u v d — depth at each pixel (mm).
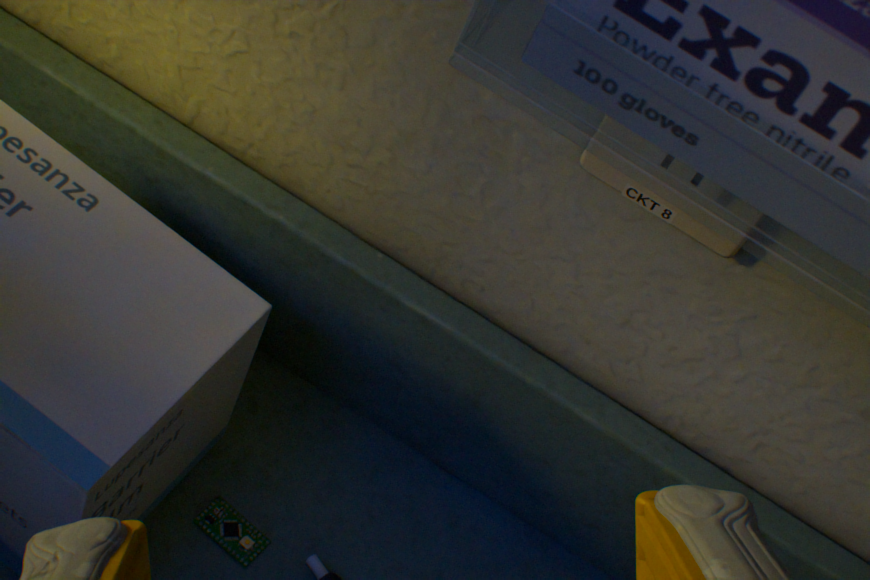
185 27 639
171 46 652
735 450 650
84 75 677
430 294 665
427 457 731
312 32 605
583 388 660
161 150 670
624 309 625
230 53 636
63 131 696
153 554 665
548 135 580
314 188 669
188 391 585
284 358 734
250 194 667
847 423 606
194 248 623
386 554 698
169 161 673
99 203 622
